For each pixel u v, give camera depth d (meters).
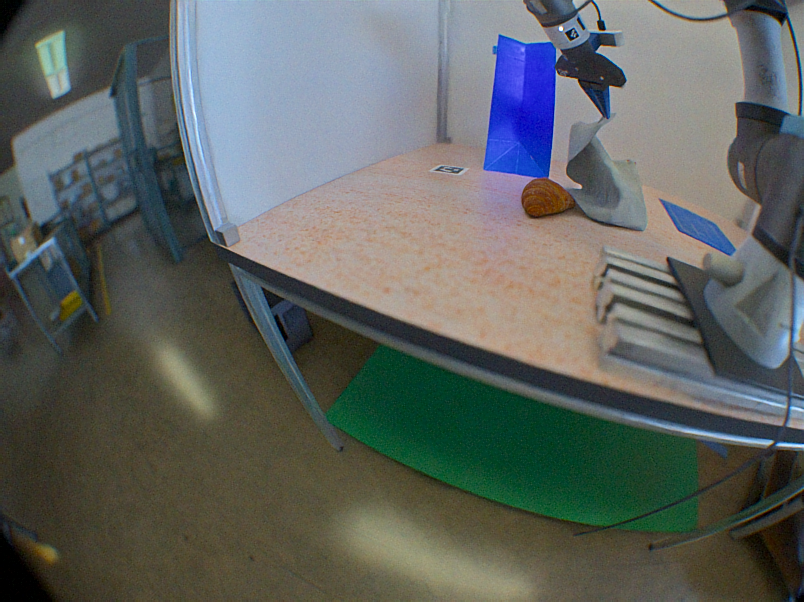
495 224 0.393
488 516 0.692
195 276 1.776
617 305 0.188
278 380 1.118
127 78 0.875
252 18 0.253
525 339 0.217
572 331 0.222
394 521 0.685
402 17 0.559
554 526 0.628
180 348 1.194
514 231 0.376
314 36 0.376
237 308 1.497
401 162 0.719
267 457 0.822
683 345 0.148
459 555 0.586
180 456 0.723
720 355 0.127
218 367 1.133
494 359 0.214
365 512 0.704
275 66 0.343
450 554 0.591
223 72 0.268
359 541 0.618
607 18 0.488
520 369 0.207
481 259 0.315
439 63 0.821
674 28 0.376
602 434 0.692
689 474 0.486
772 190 0.094
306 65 0.398
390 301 0.255
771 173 0.094
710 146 0.533
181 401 0.936
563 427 0.734
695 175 0.621
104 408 0.744
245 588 0.389
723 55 0.315
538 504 0.550
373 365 0.951
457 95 0.896
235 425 0.905
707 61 0.372
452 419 0.786
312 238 0.358
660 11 0.365
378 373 0.924
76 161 2.029
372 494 0.760
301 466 0.816
